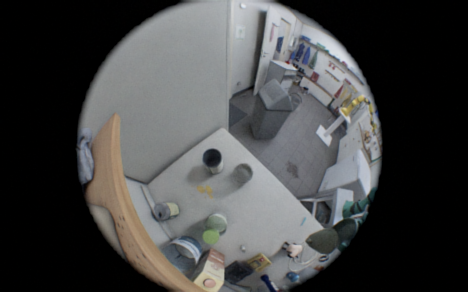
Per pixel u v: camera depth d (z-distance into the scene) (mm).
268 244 294
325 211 1003
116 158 83
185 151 502
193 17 95
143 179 377
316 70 1961
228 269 224
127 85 130
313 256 202
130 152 251
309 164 1404
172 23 84
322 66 1668
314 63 1758
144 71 142
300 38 1373
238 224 344
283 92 882
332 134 1758
